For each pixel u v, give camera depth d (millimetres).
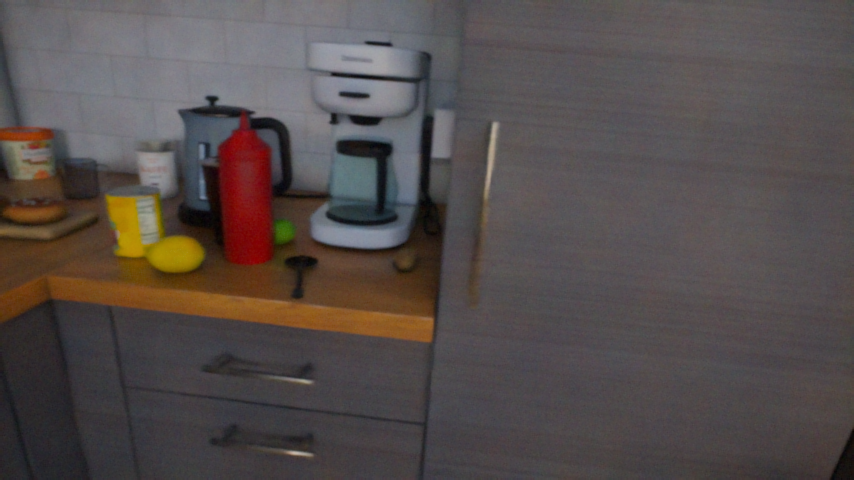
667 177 571
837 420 660
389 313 644
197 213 910
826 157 549
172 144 1056
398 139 968
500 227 609
